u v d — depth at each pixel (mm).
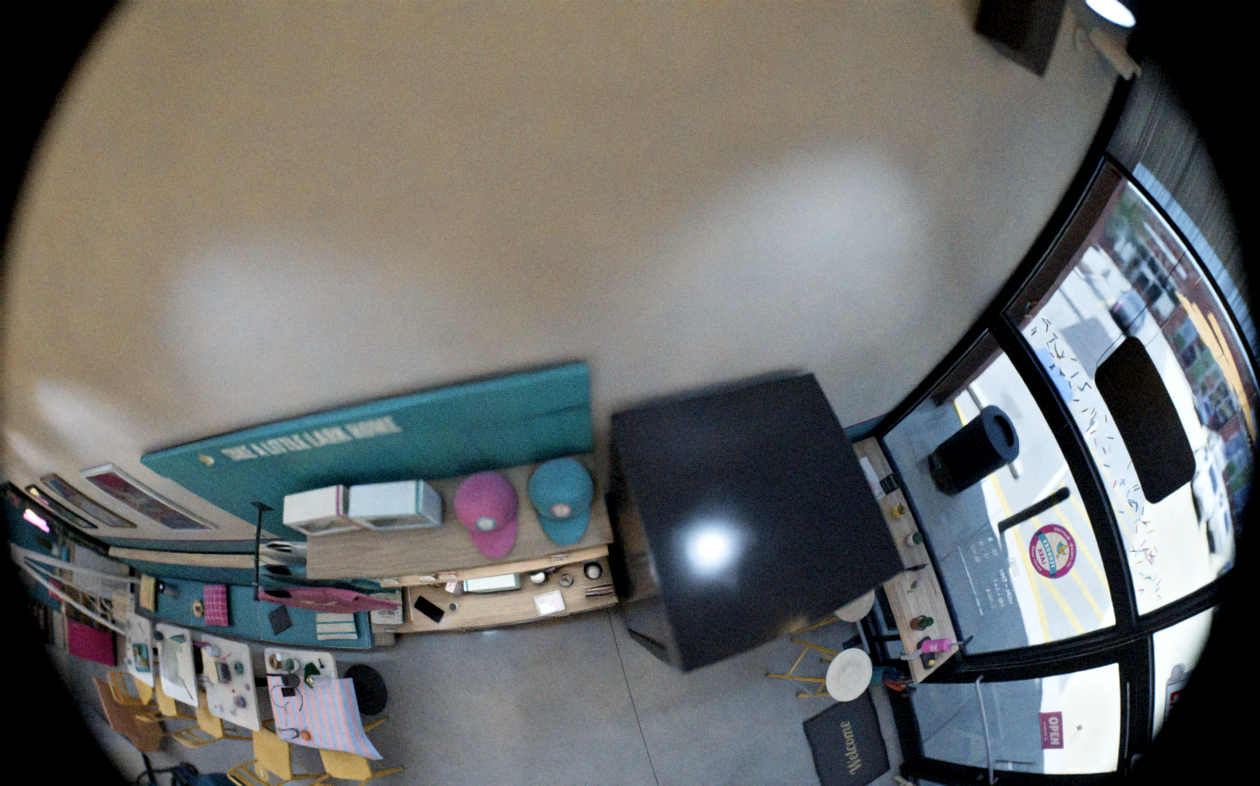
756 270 739
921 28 310
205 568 1397
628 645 2249
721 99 431
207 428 628
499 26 294
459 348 713
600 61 361
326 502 868
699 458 937
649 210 571
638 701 2018
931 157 542
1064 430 852
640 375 951
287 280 458
